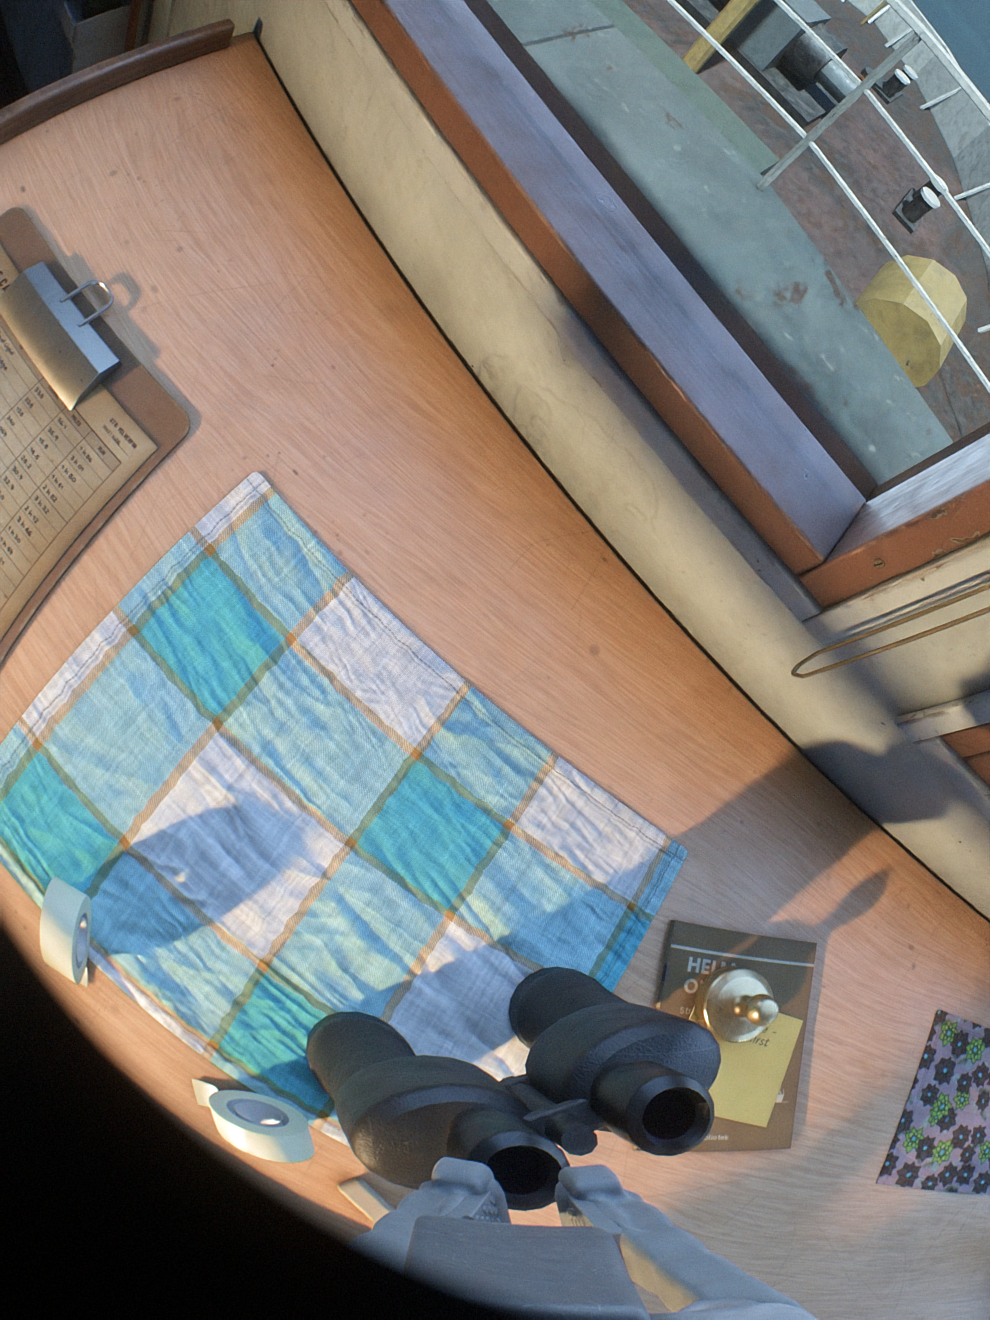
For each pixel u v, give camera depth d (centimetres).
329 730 30.7
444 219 43.8
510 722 38.5
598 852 37.6
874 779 50.6
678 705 47.2
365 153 44.9
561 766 39.2
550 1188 12.7
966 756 44.6
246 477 33.8
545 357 45.0
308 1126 14.5
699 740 46.8
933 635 41.3
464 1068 18.4
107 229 31.2
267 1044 17.8
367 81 41.8
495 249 41.6
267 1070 16.7
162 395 31.2
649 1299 17.0
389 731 33.2
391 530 39.3
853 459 48.2
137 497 28.1
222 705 27.0
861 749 49.4
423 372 45.9
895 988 44.7
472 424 46.9
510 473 47.3
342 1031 19.9
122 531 26.6
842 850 49.4
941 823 50.0
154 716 23.8
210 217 37.7
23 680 18.4
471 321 46.9
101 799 19.1
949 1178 34.8
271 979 20.6
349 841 28.2
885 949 46.4
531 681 41.0
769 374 46.5
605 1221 8.3
